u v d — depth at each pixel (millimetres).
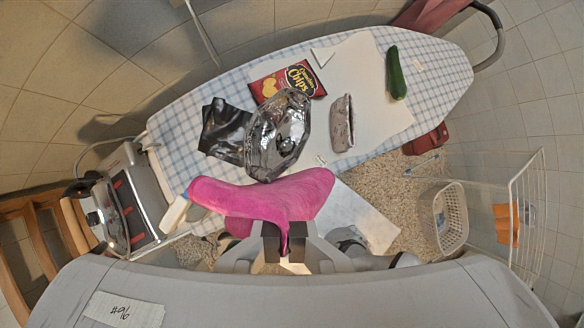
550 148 453
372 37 452
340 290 55
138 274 56
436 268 60
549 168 493
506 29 385
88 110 374
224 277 60
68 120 337
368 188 1414
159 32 307
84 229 607
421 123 496
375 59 464
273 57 456
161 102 601
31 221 351
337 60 463
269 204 107
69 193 268
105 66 291
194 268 1250
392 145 503
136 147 443
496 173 939
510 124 687
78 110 341
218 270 72
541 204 601
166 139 474
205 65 537
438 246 1251
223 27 403
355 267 504
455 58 464
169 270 60
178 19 301
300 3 406
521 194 757
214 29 395
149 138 493
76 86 270
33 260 360
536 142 541
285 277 61
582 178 268
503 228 617
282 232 99
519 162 713
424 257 1527
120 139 423
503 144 799
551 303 479
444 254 1251
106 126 505
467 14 518
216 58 529
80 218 600
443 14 375
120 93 417
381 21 593
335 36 451
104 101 396
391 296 52
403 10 517
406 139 502
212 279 59
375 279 59
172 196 520
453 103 489
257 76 462
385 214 1448
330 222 731
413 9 448
